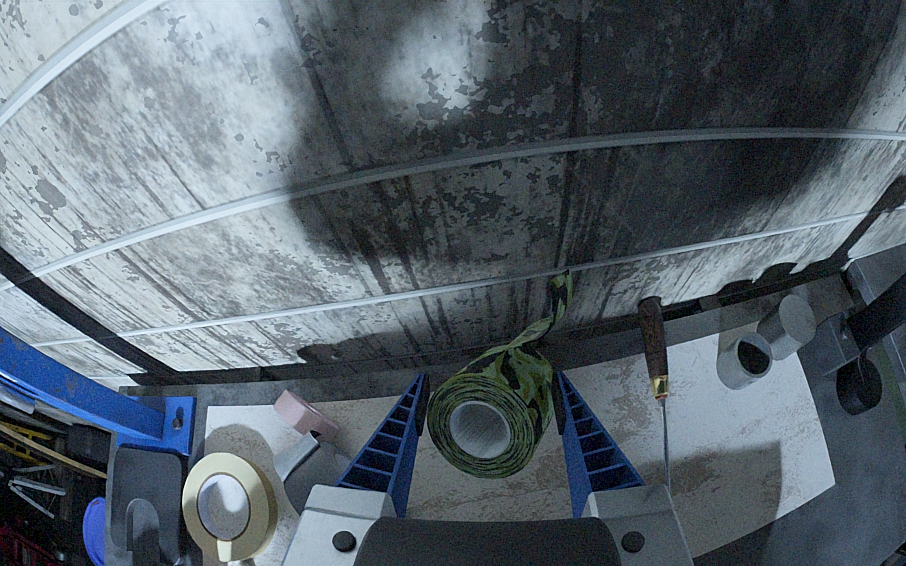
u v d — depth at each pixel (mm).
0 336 189
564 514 317
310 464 282
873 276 399
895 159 225
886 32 118
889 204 297
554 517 317
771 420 318
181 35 131
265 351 421
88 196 192
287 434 395
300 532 83
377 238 274
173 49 135
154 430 379
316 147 202
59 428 1143
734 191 264
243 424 405
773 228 316
